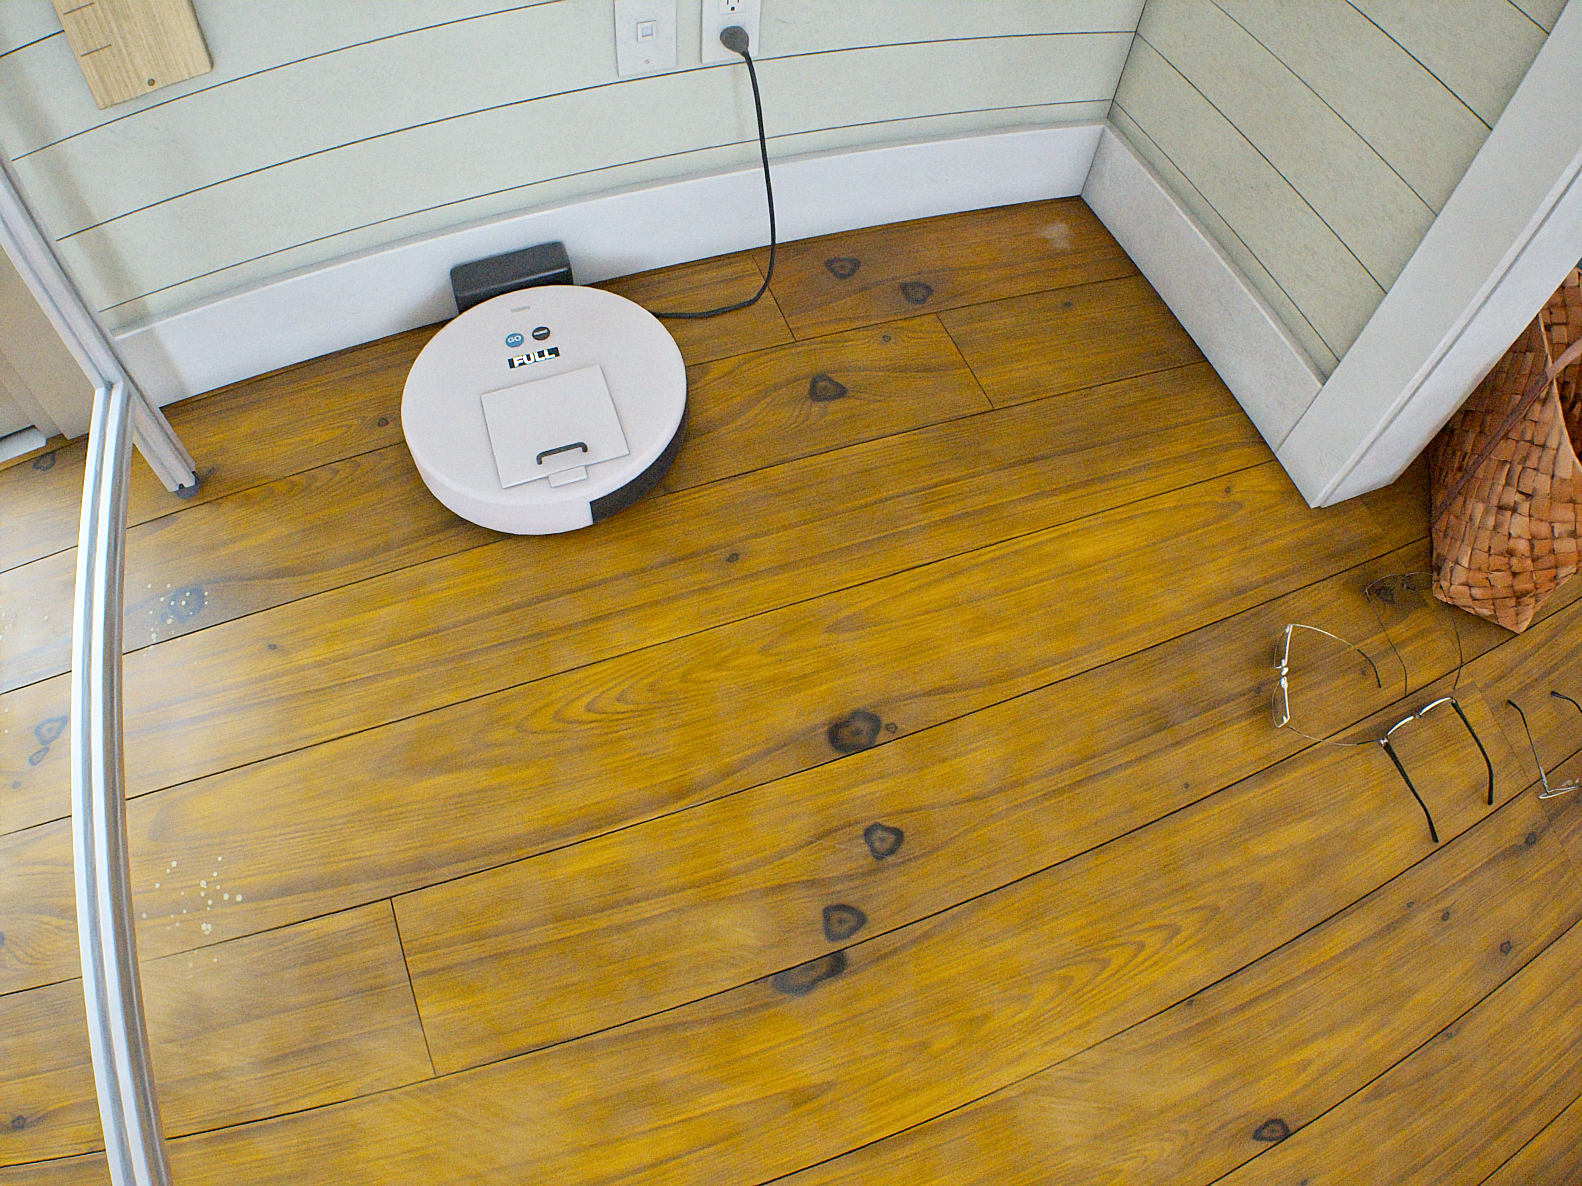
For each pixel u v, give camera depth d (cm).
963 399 120.7
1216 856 93.5
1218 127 112.3
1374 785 98.1
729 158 119.0
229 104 85.8
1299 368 111.0
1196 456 119.1
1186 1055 83.4
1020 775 96.9
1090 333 128.5
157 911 83.0
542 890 88.2
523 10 91.1
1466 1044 83.5
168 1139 72.7
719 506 110.4
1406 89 82.7
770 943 87.3
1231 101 108.3
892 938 88.2
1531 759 100.6
